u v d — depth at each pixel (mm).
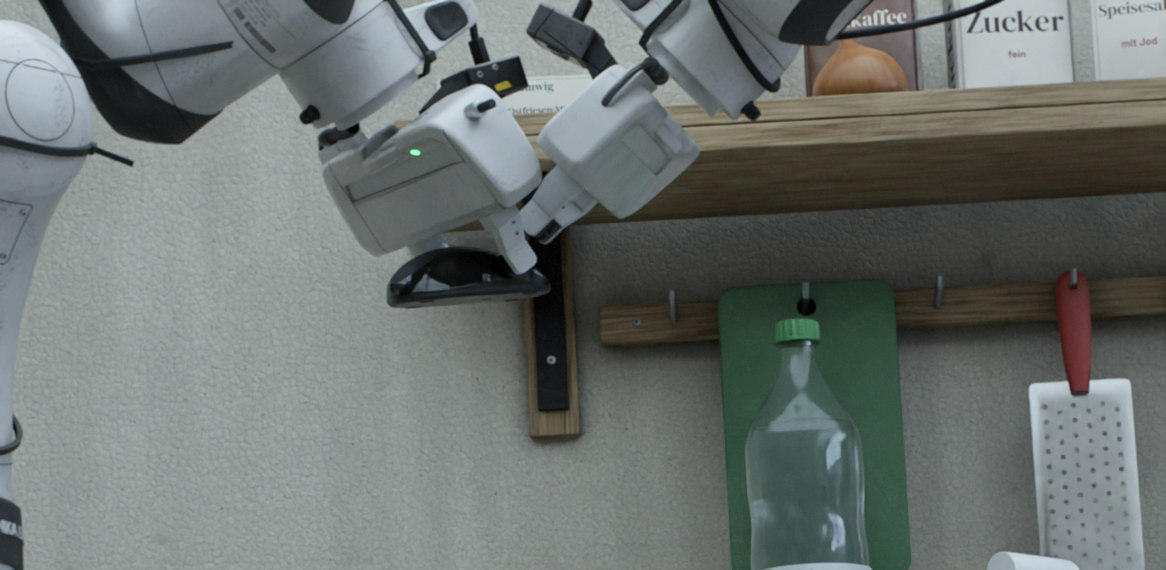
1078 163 2697
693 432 2792
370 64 2227
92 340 2817
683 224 2818
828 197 2760
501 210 2223
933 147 2631
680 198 2740
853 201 2776
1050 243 2807
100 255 2827
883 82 2629
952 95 2612
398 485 2791
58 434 2805
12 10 2861
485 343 2807
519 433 2795
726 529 2779
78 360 2814
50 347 2817
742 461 2726
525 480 2789
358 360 2808
